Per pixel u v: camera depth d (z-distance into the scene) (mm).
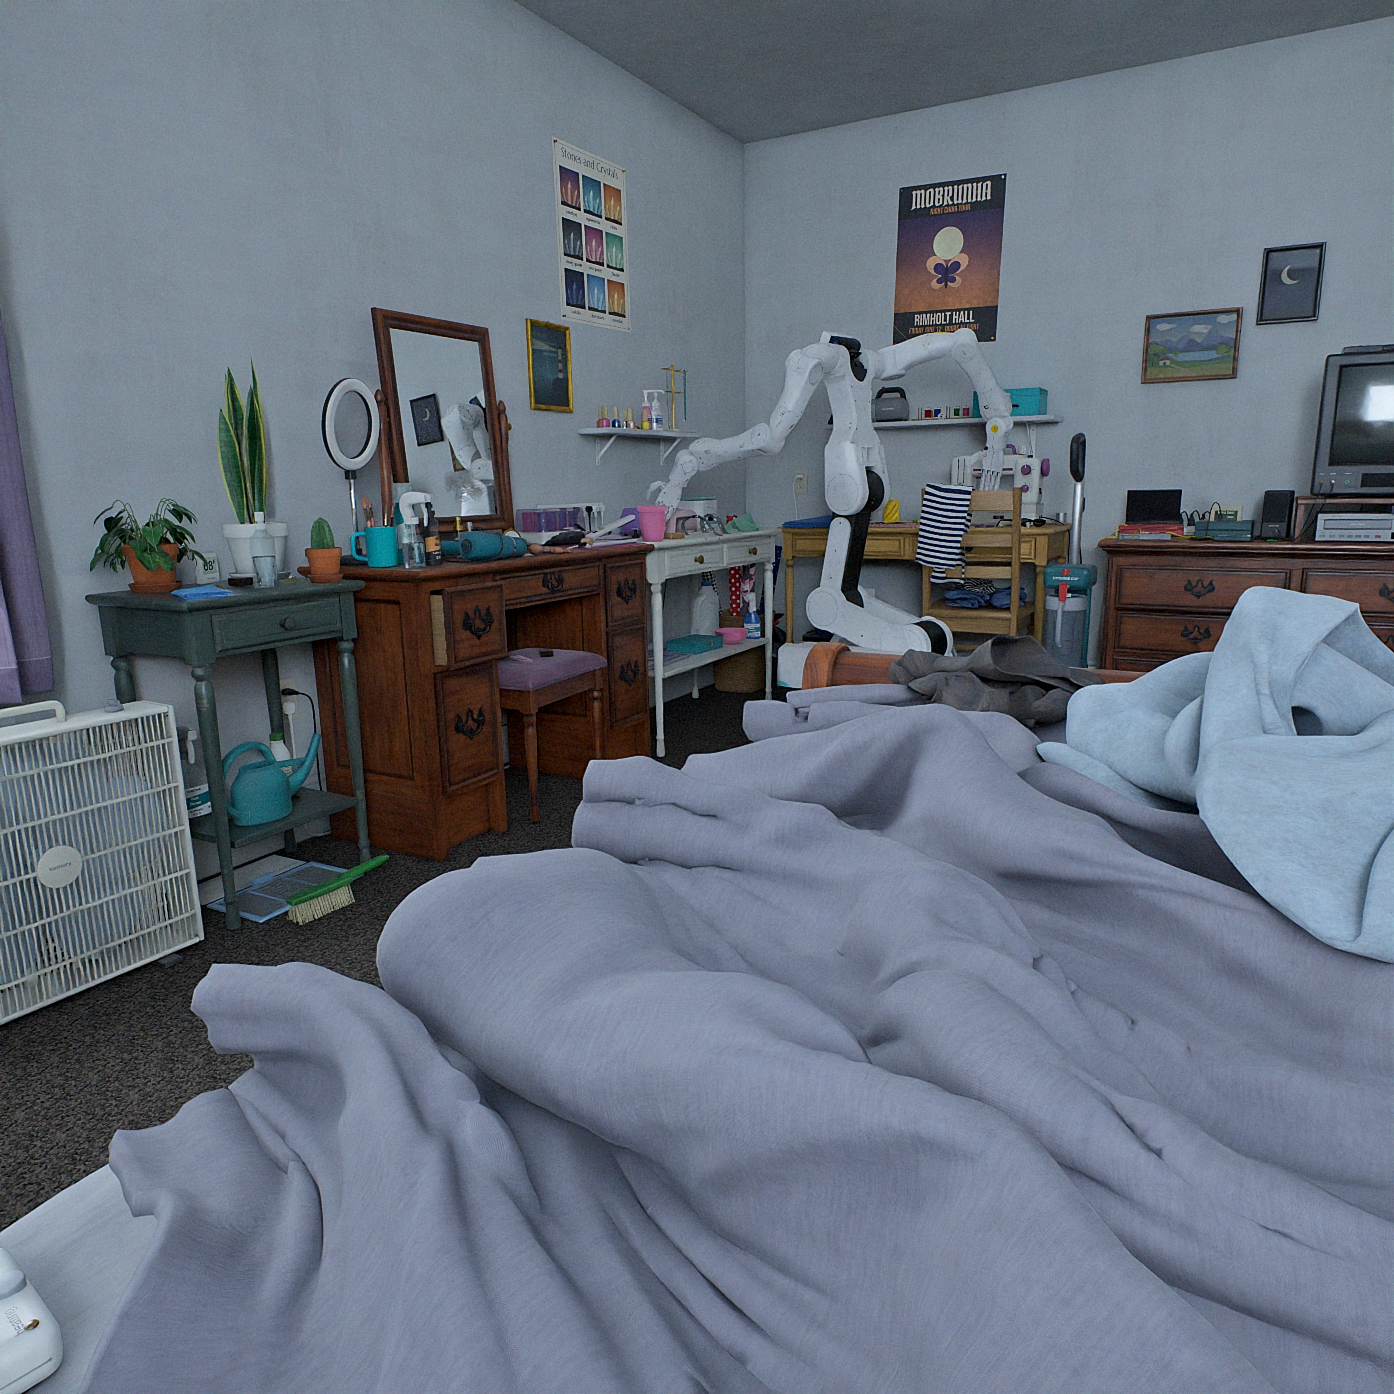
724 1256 404
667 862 781
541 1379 309
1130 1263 290
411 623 2479
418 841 2623
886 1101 358
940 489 3745
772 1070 387
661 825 782
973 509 3715
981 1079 416
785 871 739
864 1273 359
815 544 4287
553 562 2862
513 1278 342
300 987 506
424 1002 538
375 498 2908
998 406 3678
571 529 3185
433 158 2982
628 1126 438
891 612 3613
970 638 4568
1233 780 650
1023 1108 403
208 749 2124
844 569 3571
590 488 3827
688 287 4317
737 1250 406
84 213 2138
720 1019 426
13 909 1815
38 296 2074
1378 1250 326
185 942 2109
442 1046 541
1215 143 3746
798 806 753
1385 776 631
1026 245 4130
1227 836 626
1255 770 654
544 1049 472
